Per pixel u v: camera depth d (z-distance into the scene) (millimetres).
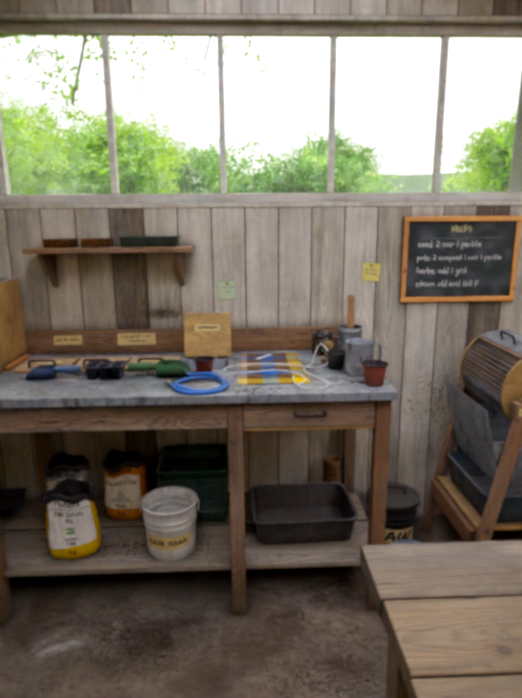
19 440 2428
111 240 2156
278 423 1809
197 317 2209
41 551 2029
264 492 2298
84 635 1882
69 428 1784
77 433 2431
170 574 2205
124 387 1825
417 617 784
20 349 2176
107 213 2213
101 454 2460
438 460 2534
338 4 2067
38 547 2054
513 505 2012
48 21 2071
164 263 2270
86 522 1961
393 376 2428
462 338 2399
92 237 2233
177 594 2086
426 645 732
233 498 1862
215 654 1795
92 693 1649
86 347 2300
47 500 1911
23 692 1655
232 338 2316
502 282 2335
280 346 2333
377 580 866
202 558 1979
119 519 2234
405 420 2480
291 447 2489
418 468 2540
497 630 758
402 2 2074
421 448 2516
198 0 2044
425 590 841
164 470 2279
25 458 2449
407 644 734
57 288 2276
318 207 2241
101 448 2453
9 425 1773
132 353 2300
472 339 2402
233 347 2326
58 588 2125
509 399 1916
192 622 1939
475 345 2252
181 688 1665
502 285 2338
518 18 2102
